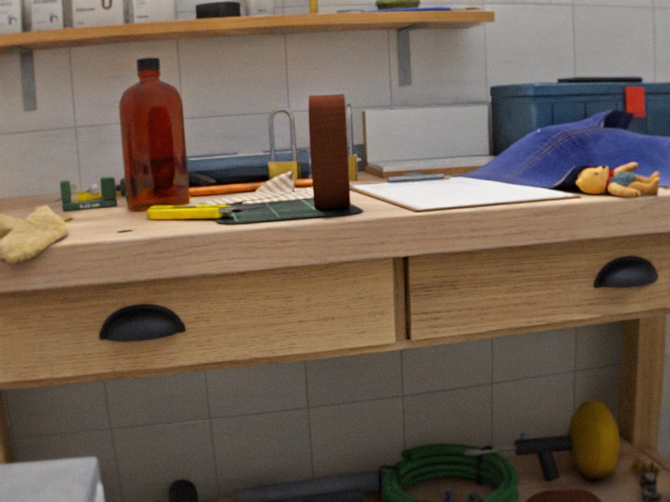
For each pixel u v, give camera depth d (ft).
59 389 4.873
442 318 3.312
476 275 3.309
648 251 3.468
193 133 4.768
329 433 5.310
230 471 5.213
